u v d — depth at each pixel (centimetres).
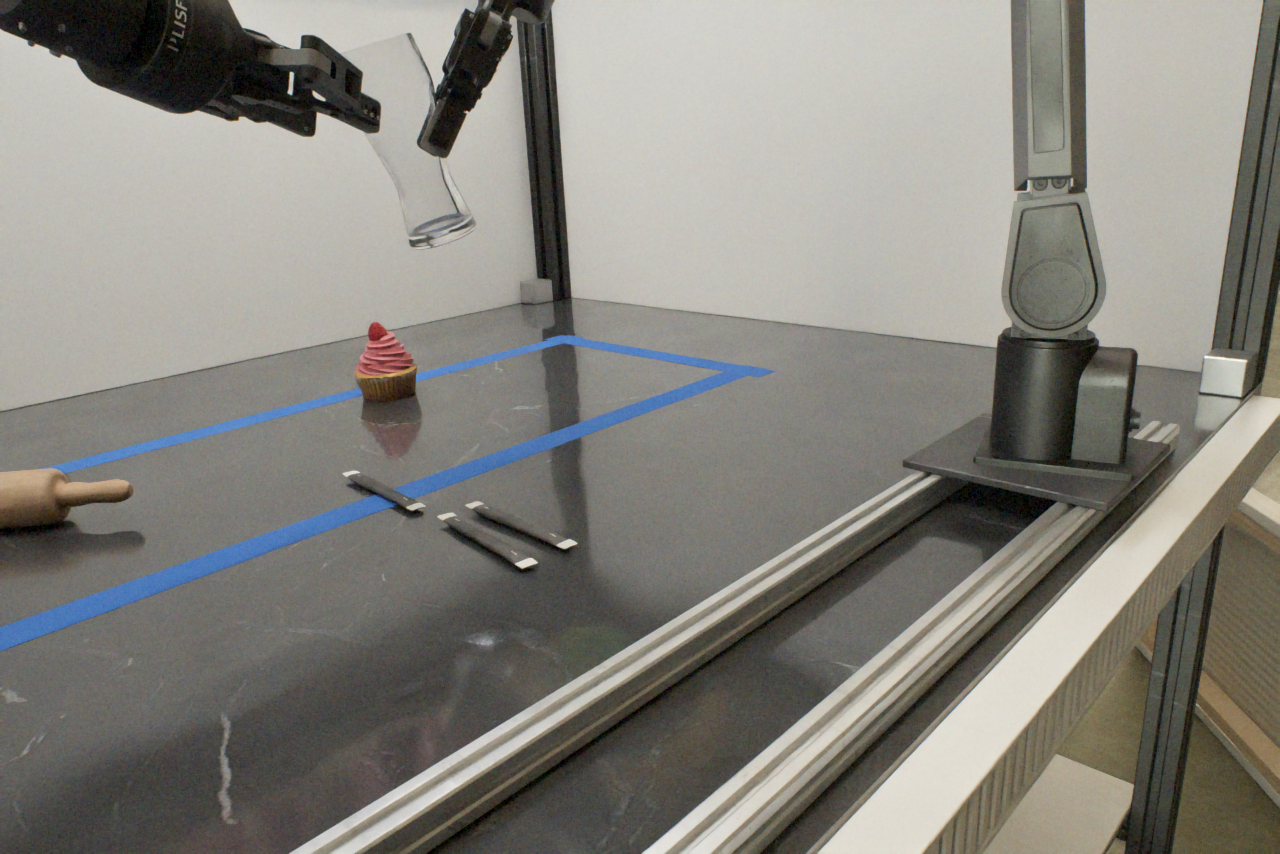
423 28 129.6
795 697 43.3
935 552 57.1
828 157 115.0
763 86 118.8
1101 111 92.8
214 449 84.1
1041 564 53.1
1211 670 158.9
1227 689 154.2
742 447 77.6
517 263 149.5
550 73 142.5
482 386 101.1
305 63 51.3
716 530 61.8
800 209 119.7
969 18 99.2
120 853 35.7
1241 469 71.4
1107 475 60.2
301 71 51.3
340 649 49.4
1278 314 446.8
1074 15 55.2
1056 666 45.3
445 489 71.5
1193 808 135.3
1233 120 85.5
